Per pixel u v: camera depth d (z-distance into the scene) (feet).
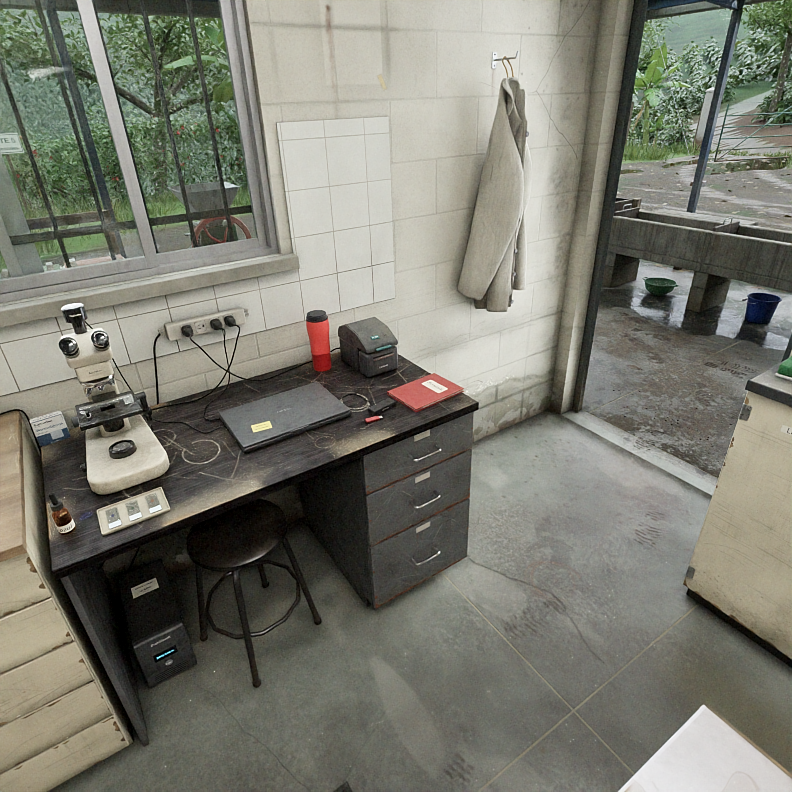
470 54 6.143
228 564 4.784
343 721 5.027
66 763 4.350
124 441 4.603
